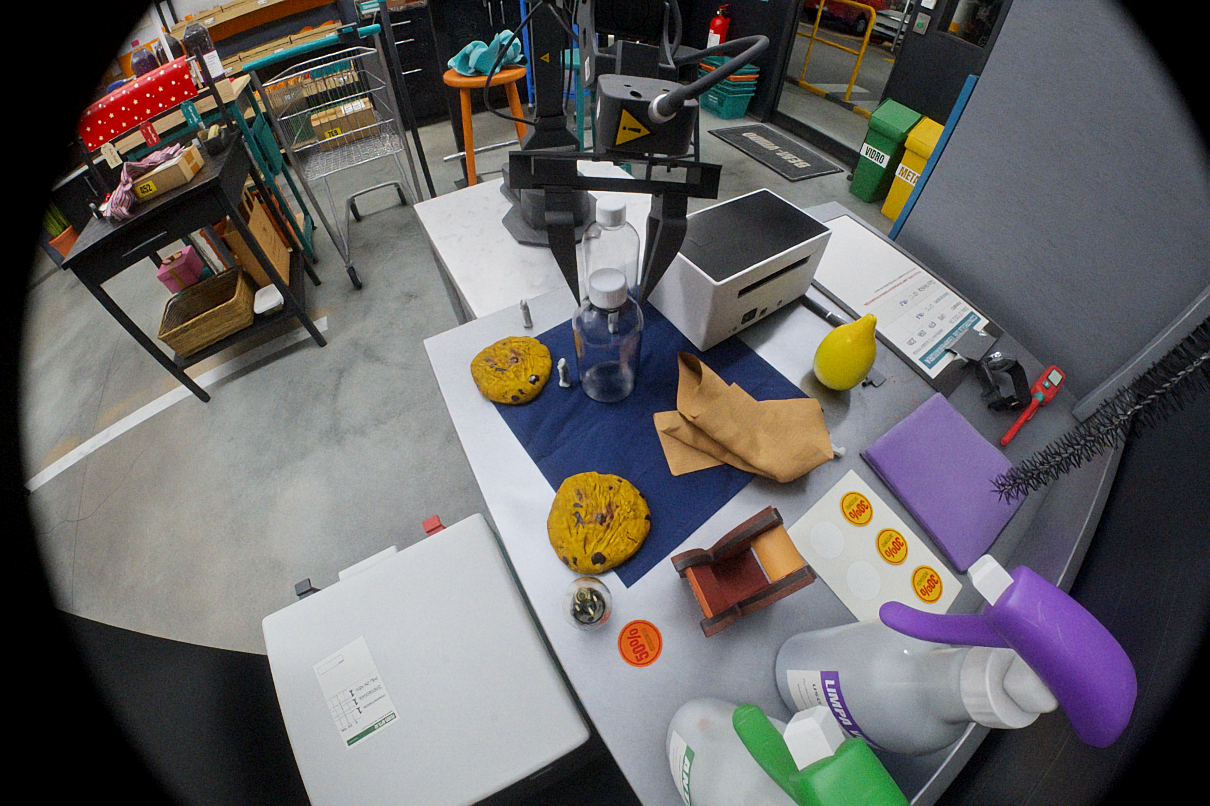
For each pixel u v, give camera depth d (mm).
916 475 358
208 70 837
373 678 517
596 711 249
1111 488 275
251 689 486
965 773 159
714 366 433
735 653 276
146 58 746
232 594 881
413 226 1918
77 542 829
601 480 333
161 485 1023
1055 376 446
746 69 2721
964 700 120
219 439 1155
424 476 1159
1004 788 128
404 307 1570
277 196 1411
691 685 262
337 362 1387
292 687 486
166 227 804
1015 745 149
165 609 807
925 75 1882
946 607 294
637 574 306
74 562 788
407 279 1673
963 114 462
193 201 819
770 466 333
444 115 2794
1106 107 297
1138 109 265
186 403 1223
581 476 334
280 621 541
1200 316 251
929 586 304
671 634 282
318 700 483
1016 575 102
